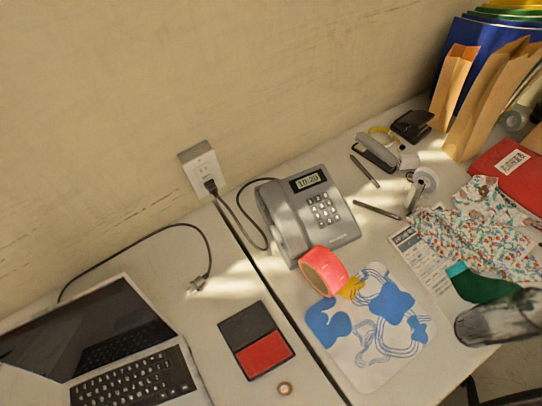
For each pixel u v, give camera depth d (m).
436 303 0.548
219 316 0.609
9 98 0.358
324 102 0.745
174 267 0.692
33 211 0.506
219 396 0.508
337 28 0.586
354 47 0.652
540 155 0.700
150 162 0.601
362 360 0.509
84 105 0.435
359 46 0.657
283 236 0.624
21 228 0.513
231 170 0.750
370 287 0.595
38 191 0.485
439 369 0.470
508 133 0.796
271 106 0.667
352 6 0.556
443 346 0.494
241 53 0.528
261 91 0.621
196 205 0.773
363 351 0.520
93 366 0.526
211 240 0.722
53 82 0.378
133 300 0.476
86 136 0.476
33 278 0.619
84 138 0.477
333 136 0.870
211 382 0.526
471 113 0.644
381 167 0.772
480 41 0.667
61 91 0.394
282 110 0.693
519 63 0.514
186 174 0.642
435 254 0.613
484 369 0.986
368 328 0.545
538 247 0.573
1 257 0.529
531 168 0.672
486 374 0.976
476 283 0.532
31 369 0.465
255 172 0.804
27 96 0.369
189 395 0.500
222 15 0.451
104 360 0.528
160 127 0.556
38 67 0.353
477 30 0.661
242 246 0.911
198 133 0.616
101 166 0.539
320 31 0.573
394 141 0.832
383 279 0.600
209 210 0.776
